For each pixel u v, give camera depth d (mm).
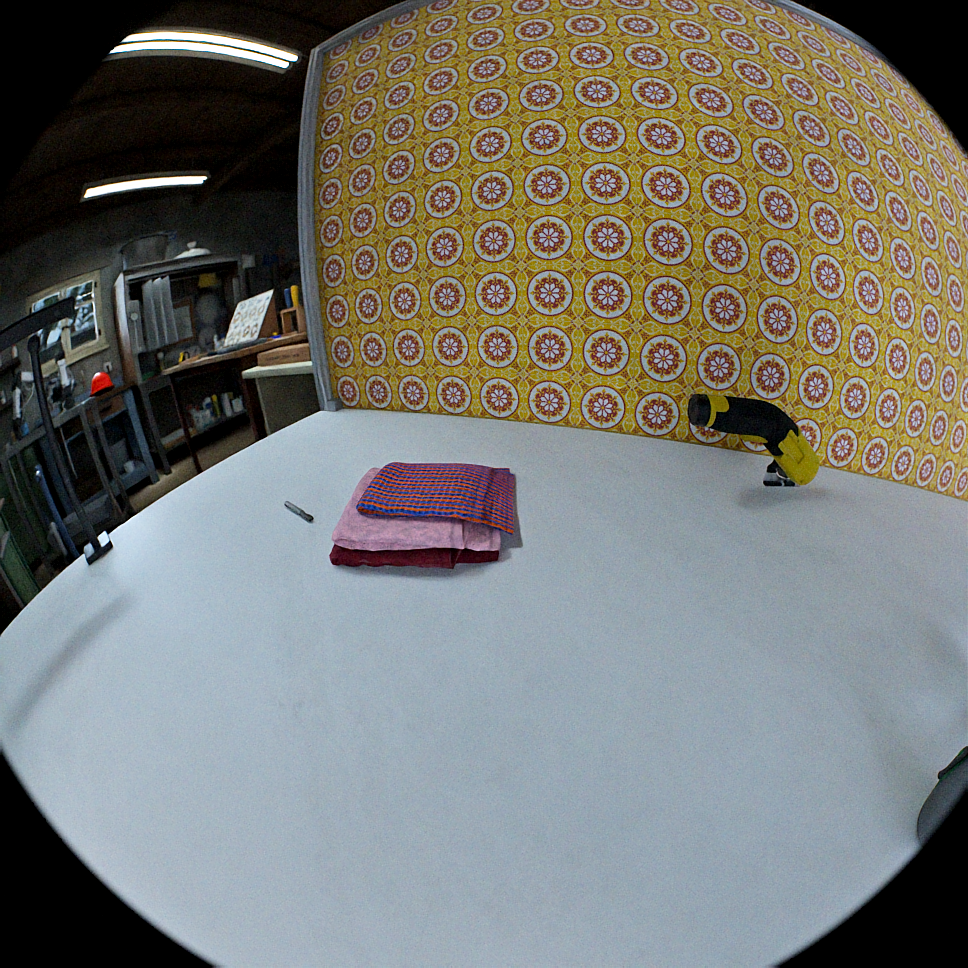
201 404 2876
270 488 466
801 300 374
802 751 117
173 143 987
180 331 2297
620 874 87
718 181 343
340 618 263
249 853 76
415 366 697
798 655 186
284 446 616
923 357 270
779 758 121
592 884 84
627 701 191
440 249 564
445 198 512
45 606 161
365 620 263
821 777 92
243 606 262
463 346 640
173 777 99
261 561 321
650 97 301
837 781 81
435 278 595
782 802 92
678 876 75
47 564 855
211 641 219
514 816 129
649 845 100
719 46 170
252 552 334
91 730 85
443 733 179
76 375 1386
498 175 464
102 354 1621
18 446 612
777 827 77
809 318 379
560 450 546
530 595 287
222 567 307
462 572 315
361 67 376
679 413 547
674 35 192
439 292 605
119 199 1093
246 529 372
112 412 1571
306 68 940
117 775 69
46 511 1008
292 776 136
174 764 109
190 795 94
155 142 812
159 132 736
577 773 151
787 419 344
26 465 804
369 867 93
